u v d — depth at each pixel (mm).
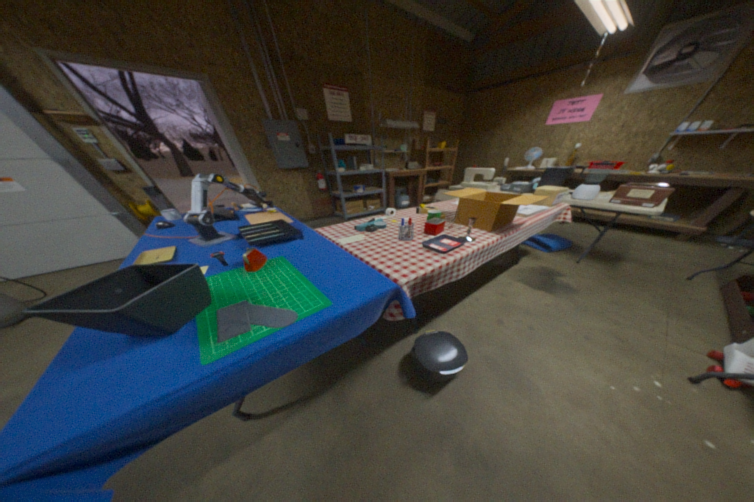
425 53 3037
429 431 787
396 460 714
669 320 1282
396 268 739
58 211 1779
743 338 1092
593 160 3040
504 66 3413
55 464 298
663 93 2369
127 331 445
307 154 2794
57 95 1543
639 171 2643
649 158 2653
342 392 921
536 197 1033
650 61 2368
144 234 1109
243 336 467
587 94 2794
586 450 731
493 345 1135
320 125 2704
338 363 1050
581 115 2922
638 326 1242
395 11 2652
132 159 1917
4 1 1286
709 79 2137
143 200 2096
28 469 280
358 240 985
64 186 1731
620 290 1564
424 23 2931
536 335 1192
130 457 375
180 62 1794
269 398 903
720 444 740
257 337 464
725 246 2220
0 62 1369
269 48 2069
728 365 922
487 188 2285
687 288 1575
